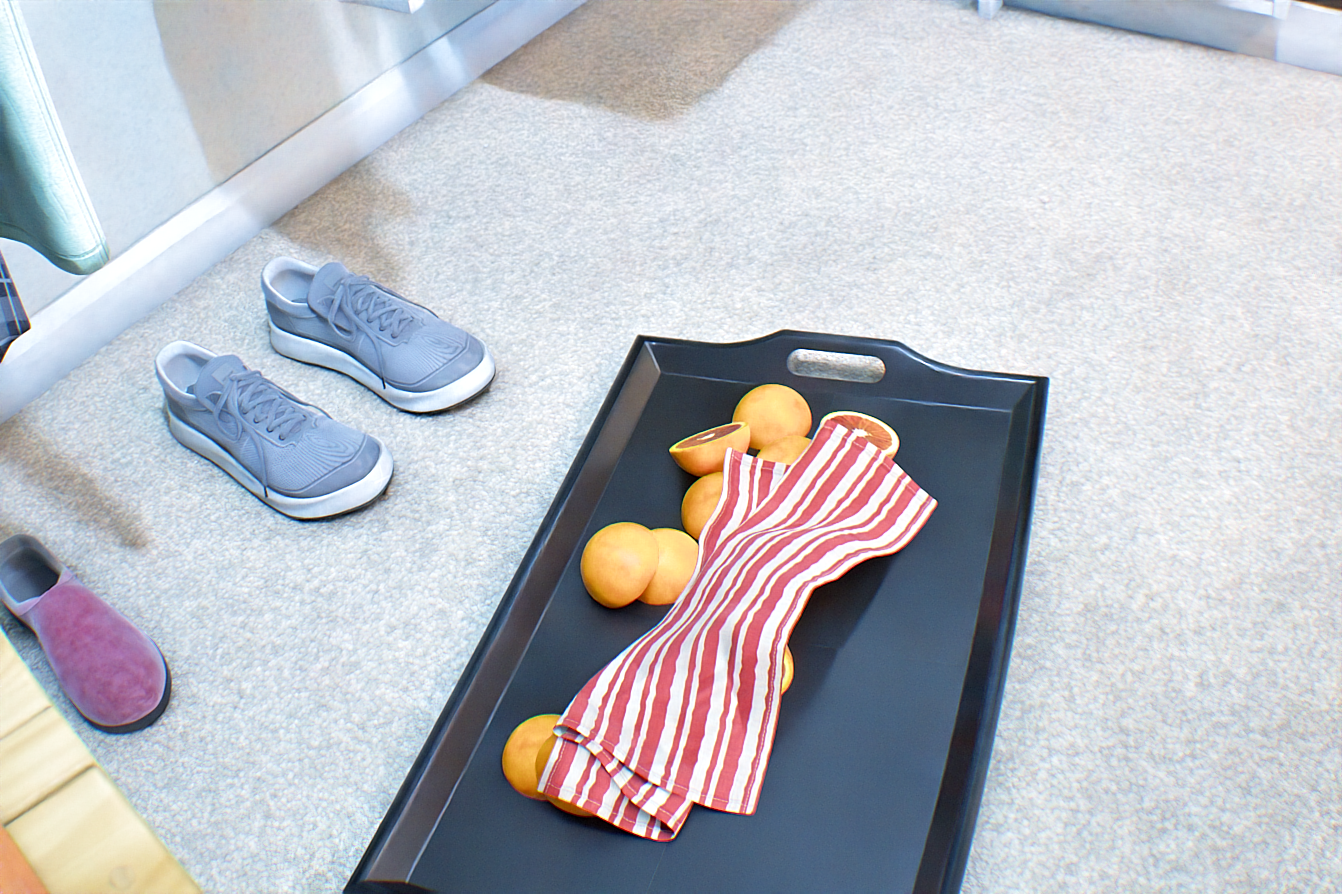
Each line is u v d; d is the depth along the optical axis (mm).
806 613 933
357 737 912
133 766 905
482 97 1768
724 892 740
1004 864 721
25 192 778
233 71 1489
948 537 967
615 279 1364
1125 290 1195
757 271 1334
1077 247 1268
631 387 1170
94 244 790
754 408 1098
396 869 783
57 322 1350
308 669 976
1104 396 1079
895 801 774
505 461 1155
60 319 1352
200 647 1009
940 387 1100
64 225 773
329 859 817
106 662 938
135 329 1427
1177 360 1096
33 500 1196
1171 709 789
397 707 933
